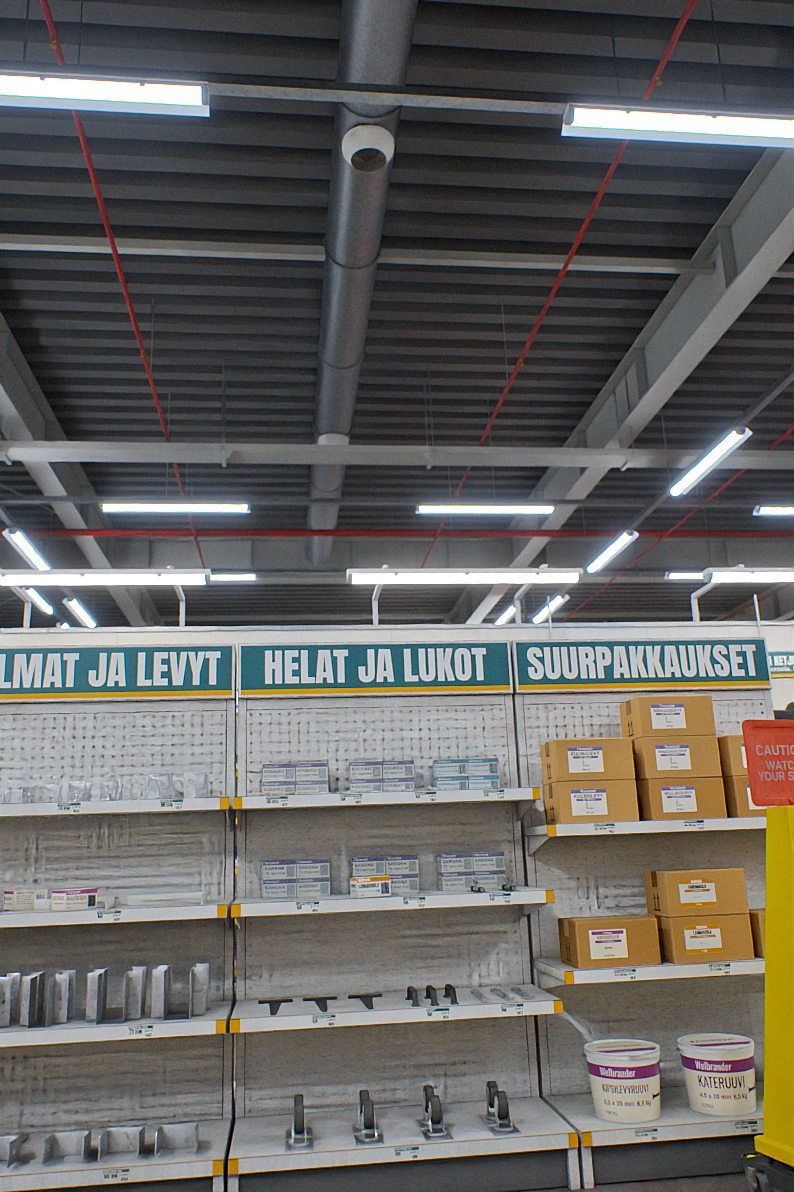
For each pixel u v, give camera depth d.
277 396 10.266
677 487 9.422
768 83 6.197
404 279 8.137
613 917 3.099
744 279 7.212
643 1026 3.255
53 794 3.123
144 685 3.344
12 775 3.234
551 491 12.638
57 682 3.312
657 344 9.043
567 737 3.490
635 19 5.772
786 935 2.674
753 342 9.396
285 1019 2.787
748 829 3.477
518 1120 2.895
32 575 5.552
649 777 3.208
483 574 5.873
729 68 6.159
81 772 3.263
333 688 3.418
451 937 3.260
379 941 3.230
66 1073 3.018
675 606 19.969
